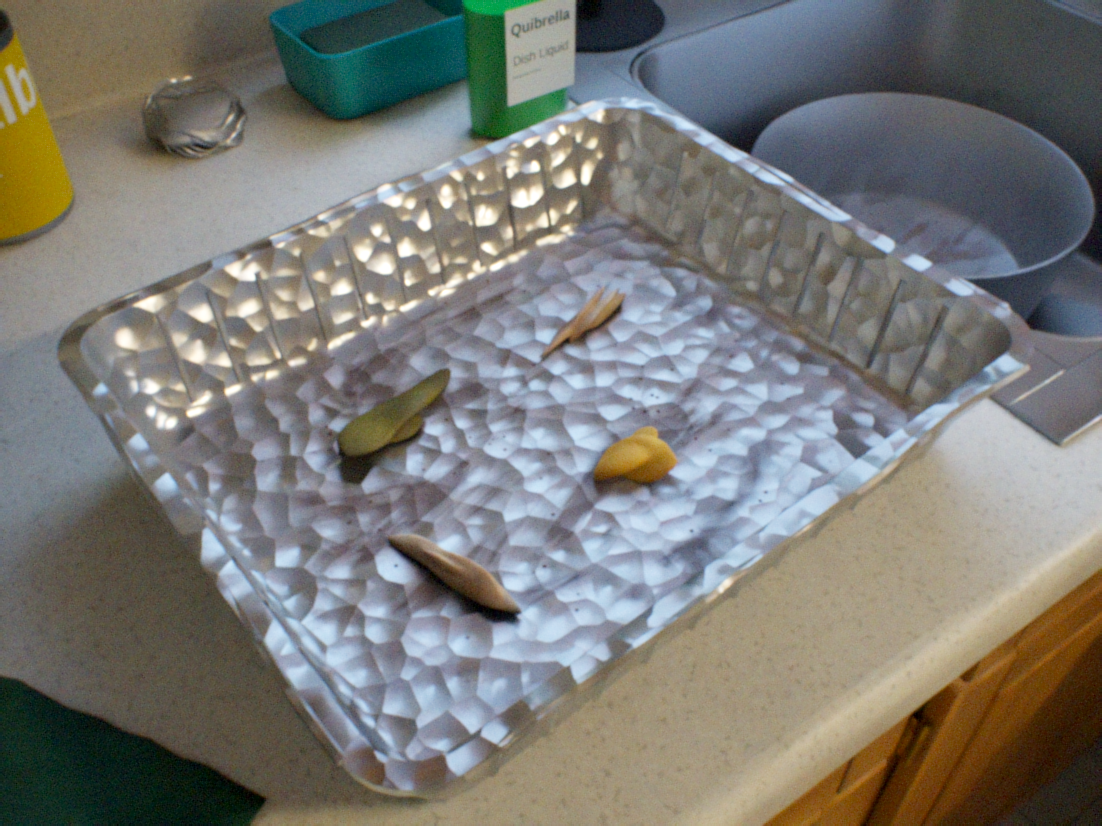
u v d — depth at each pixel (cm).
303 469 47.9
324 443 49.0
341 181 65.0
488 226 56.8
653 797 37.4
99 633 42.1
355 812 37.0
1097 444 49.4
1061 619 68.9
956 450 49.2
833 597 43.4
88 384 42.8
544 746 38.7
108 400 42.2
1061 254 71.4
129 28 70.0
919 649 41.7
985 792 96.9
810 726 39.3
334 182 64.9
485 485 47.2
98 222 61.9
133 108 71.2
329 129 69.3
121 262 59.2
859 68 91.5
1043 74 85.2
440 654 41.1
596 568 44.0
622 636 34.5
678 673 40.9
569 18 64.2
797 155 87.5
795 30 84.3
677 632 40.8
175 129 65.7
